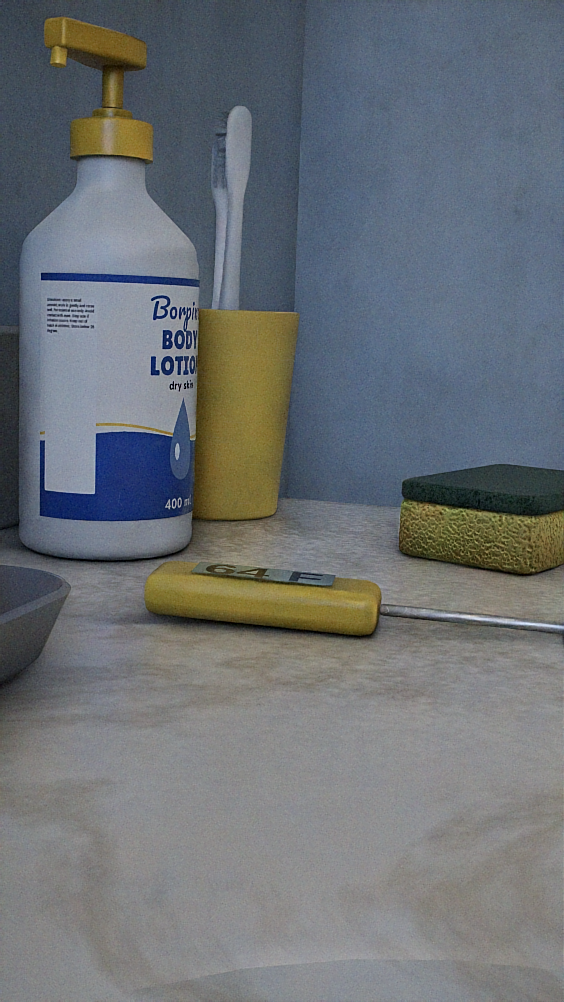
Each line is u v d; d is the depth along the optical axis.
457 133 0.928
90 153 0.461
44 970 0.179
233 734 0.282
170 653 0.347
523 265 0.927
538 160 0.912
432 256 0.947
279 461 0.588
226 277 0.549
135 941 0.188
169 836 0.225
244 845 0.223
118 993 0.179
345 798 0.246
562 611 0.415
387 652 0.356
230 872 0.212
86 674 0.324
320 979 0.190
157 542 0.474
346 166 0.958
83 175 0.468
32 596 0.337
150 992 0.181
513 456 0.950
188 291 0.469
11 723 0.284
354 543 0.528
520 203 0.921
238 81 0.819
